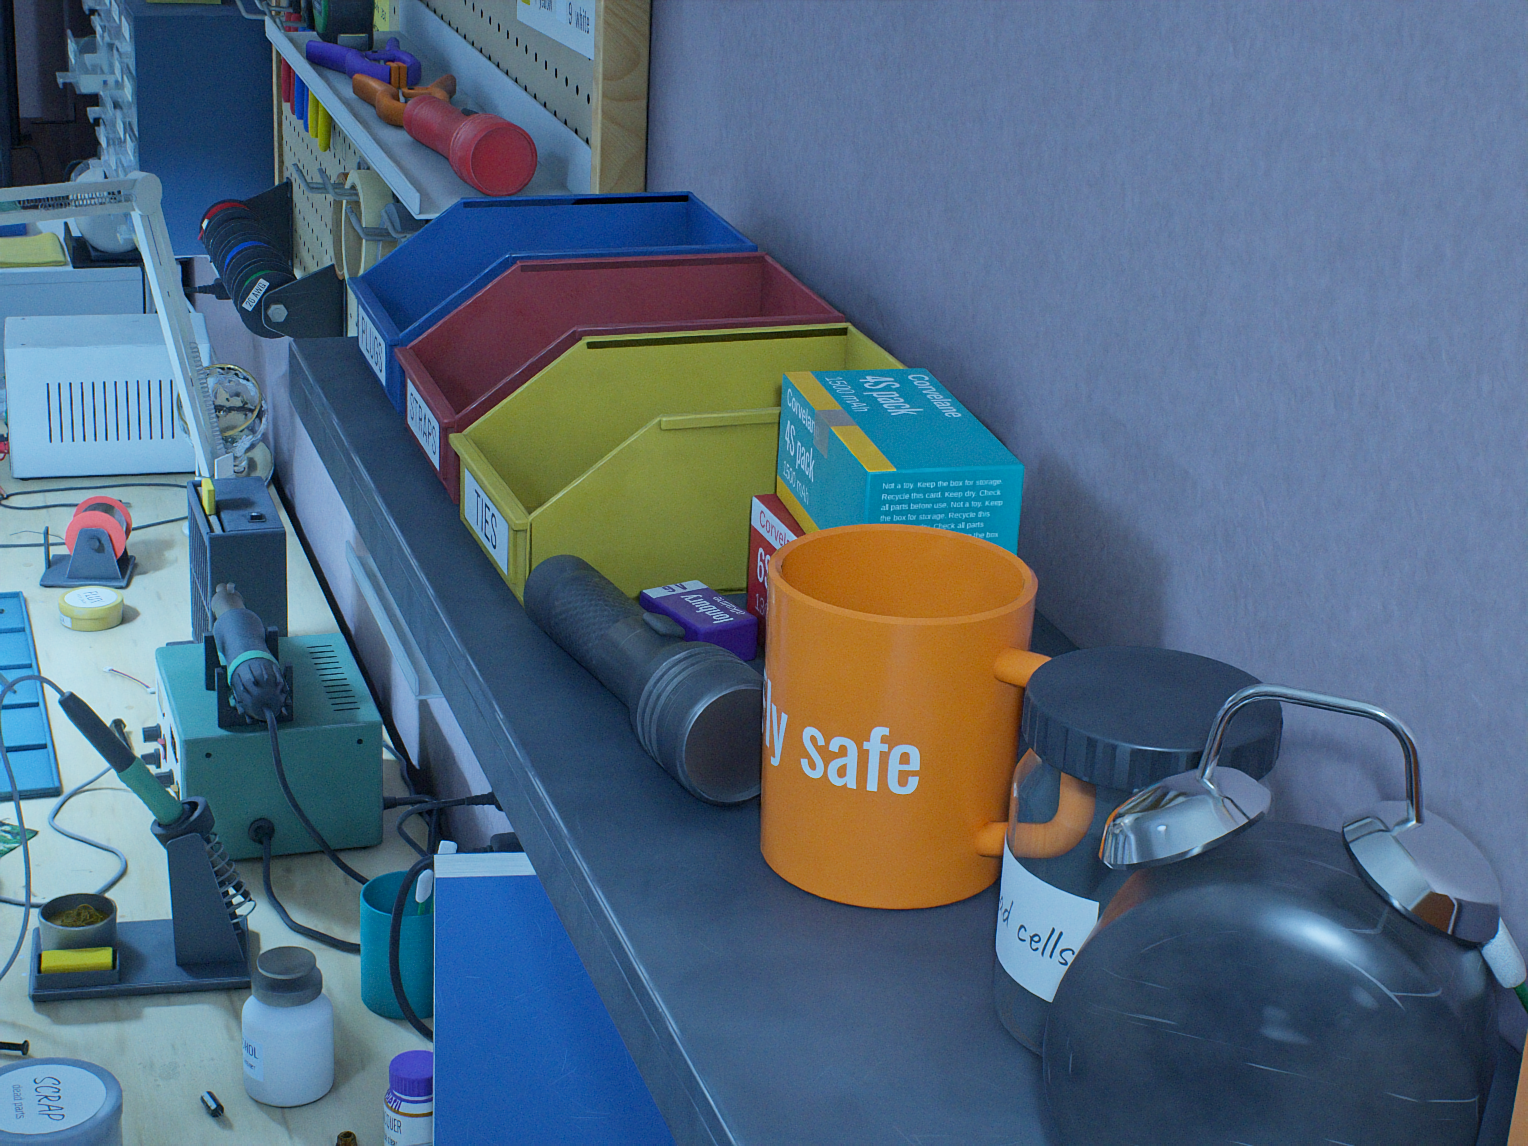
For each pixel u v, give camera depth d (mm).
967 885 812
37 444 2935
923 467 876
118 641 2554
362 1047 1902
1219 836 593
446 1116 1404
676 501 1017
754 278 1236
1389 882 579
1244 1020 589
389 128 1723
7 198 2446
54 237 3763
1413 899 577
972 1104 709
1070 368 1002
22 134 5333
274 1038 1802
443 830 2251
